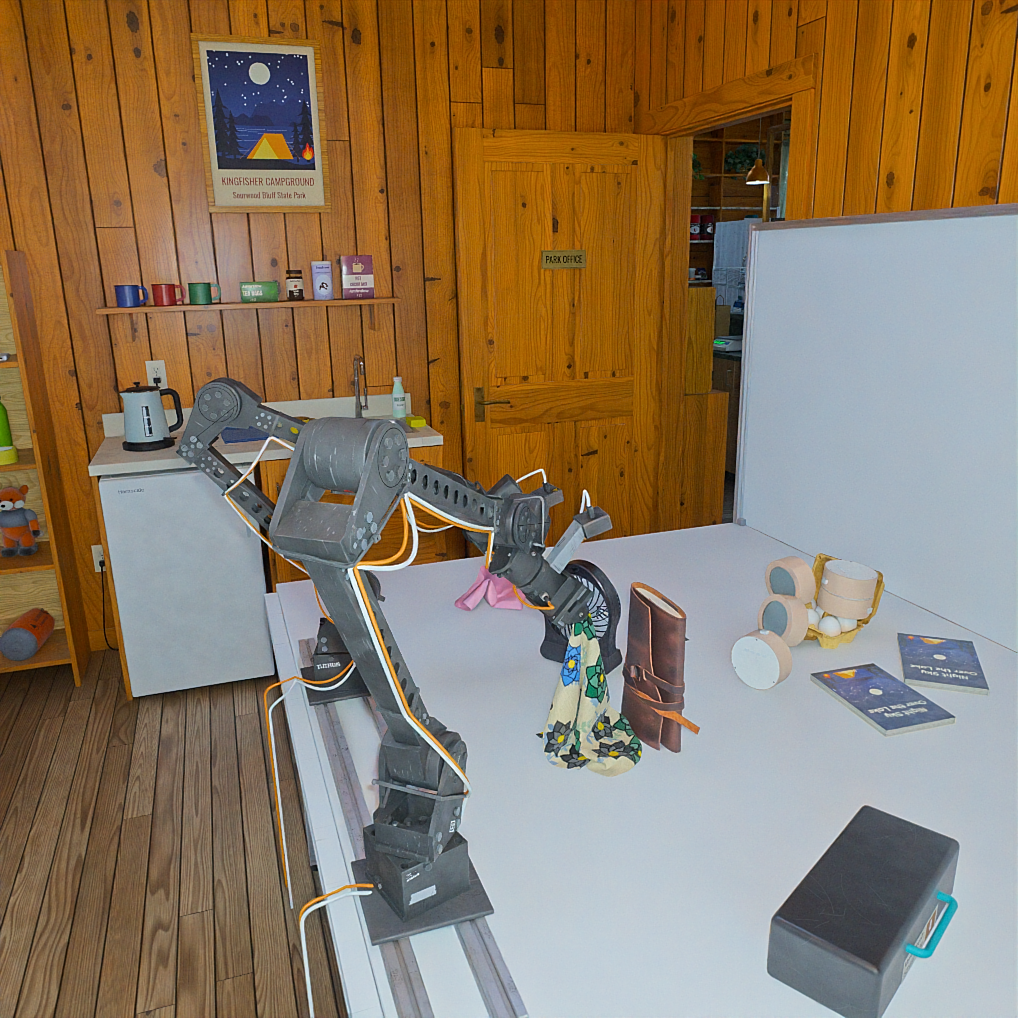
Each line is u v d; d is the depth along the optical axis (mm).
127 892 2164
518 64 3521
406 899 928
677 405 3898
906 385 1803
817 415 2083
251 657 3200
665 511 4023
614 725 1363
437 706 1466
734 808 1176
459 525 952
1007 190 2039
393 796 986
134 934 2025
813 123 2653
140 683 3087
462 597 1911
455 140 3213
